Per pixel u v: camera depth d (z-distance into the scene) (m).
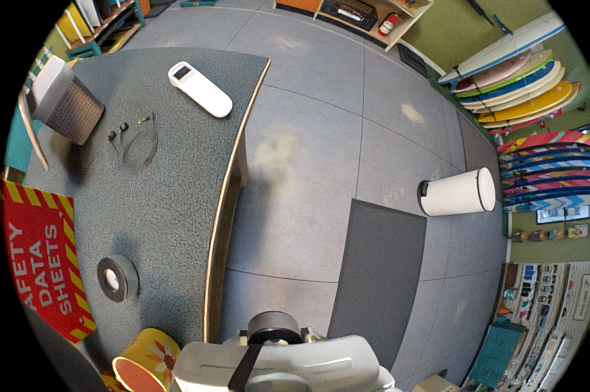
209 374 0.098
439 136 1.663
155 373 0.102
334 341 0.164
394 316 1.213
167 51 0.235
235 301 0.920
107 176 0.186
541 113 1.061
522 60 0.802
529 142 1.647
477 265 1.705
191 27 0.998
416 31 1.503
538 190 1.455
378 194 1.288
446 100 1.898
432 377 1.282
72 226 0.141
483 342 1.719
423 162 1.499
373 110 1.391
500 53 0.875
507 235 2.260
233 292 0.926
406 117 1.516
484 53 1.119
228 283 0.925
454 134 1.803
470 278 1.627
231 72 0.274
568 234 0.834
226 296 0.909
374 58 1.538
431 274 1.385
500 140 2.638
